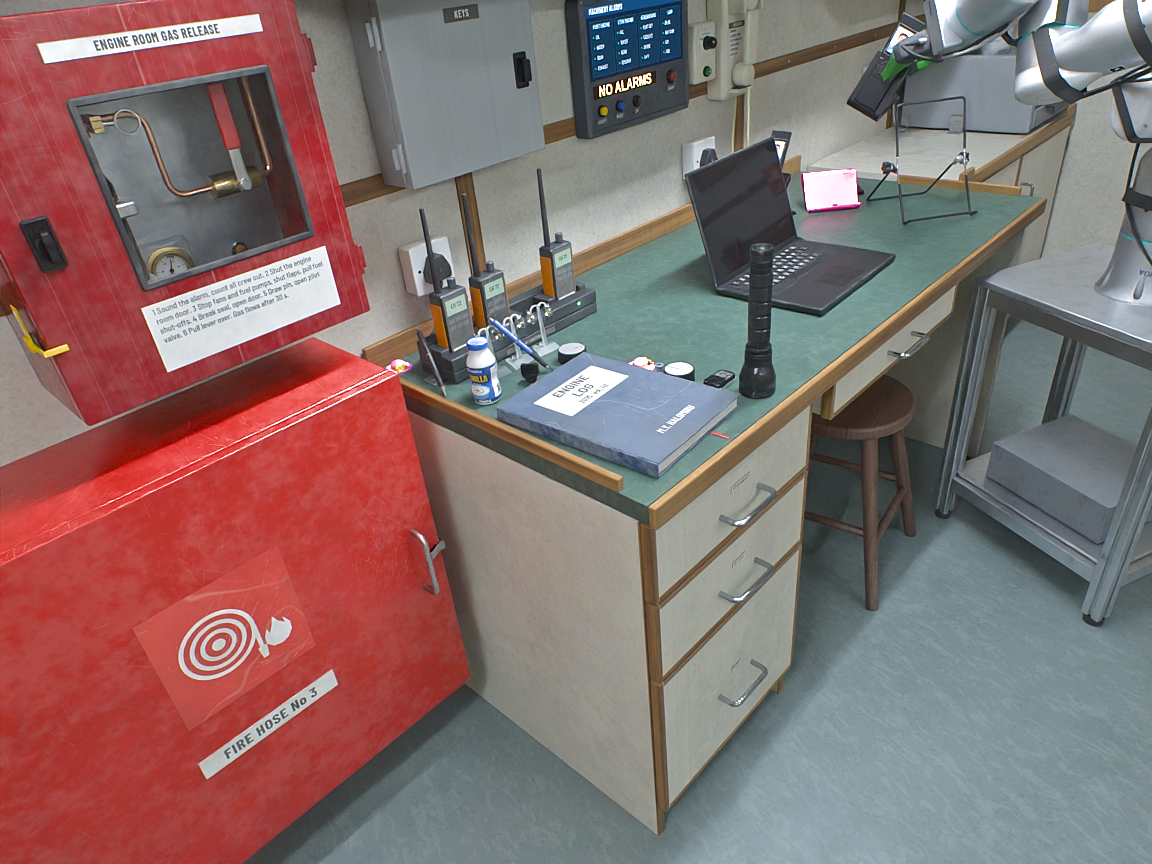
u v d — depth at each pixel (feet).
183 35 2.844
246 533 3.444
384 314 4.570
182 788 3.613
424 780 5.039
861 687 5.335
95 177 2.784
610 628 3.895
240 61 3.014
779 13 6.480
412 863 4.581
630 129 5.605
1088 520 5.601
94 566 3.008
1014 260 6.397
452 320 4.290
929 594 6.001
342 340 4.419
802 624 5.863
